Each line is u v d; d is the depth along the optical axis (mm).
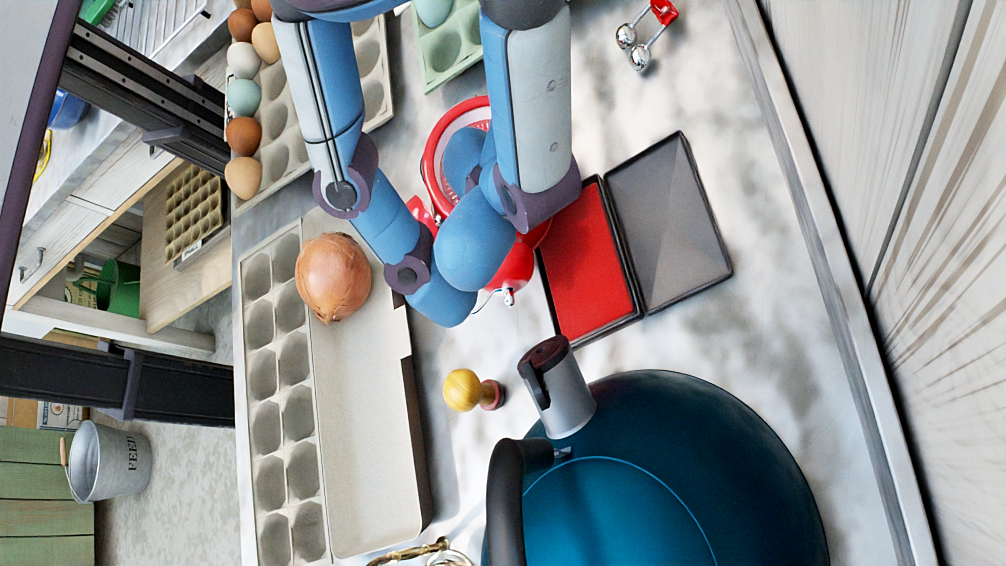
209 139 835
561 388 343
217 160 880
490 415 494
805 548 313
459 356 521
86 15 1064
